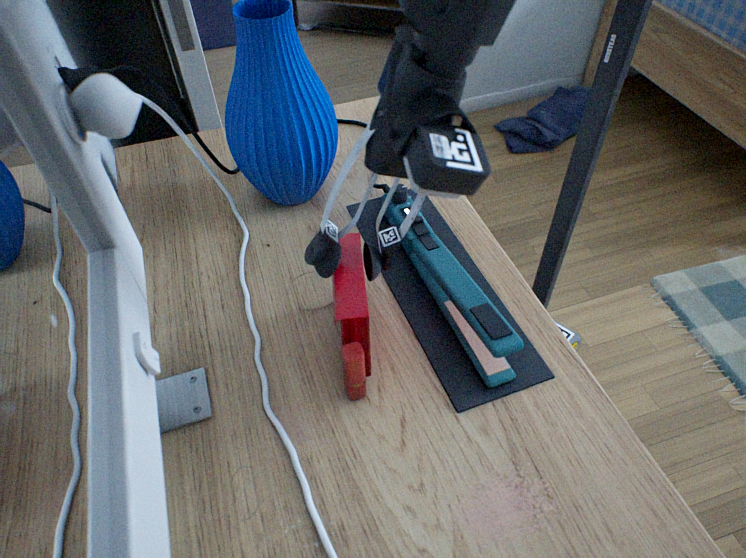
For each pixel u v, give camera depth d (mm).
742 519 1204
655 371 1445
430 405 556
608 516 483
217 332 621
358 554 467
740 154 2035
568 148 2086
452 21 380
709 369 1447
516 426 539
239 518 488
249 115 641
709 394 1399
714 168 1986
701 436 1327
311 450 527
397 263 681
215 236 724
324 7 2944
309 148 665
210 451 529
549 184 1951
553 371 579
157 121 1874
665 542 470
